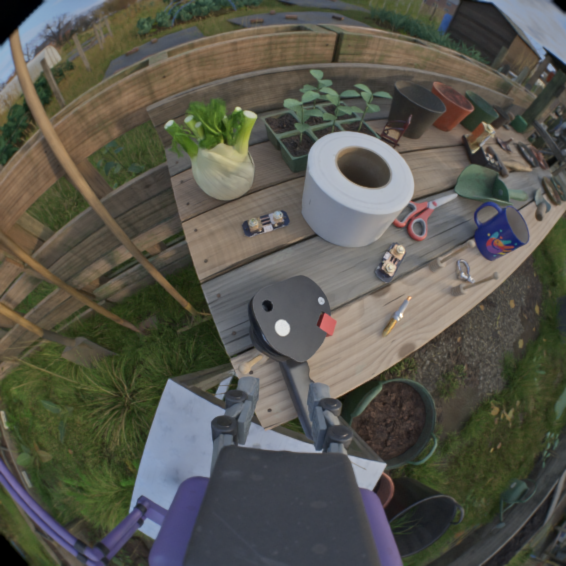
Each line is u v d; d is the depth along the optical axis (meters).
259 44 0.307
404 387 0.856
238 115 0.229
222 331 0.325
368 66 0.381
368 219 0.281
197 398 0.390
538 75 0.764
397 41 0.352
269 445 0.379
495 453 0.987
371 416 0.822
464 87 0.483
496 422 1.019
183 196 0.373
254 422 0.391
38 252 0.430
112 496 0.710
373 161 0.309
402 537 0.704
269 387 0.311
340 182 0.274
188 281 1.133
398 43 0.359
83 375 0.922
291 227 0.370
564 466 0.606
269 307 0.299
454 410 1.066
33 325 0.497
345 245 0.362
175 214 0.733
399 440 0.804
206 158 0.276
